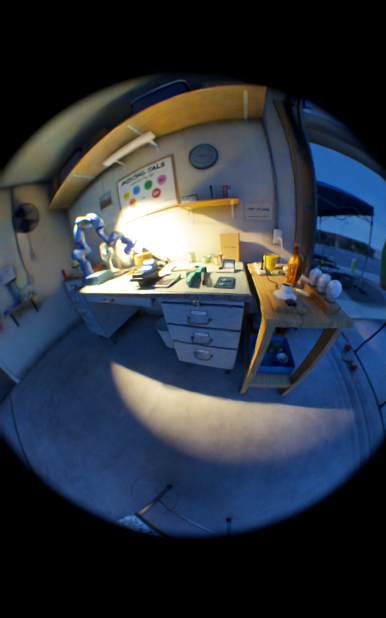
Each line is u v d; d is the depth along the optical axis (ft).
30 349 2.844
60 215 3.635
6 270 1.545
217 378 2.879
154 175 2.551
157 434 1.764
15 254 1.907
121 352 3.914
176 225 3.364
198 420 2.025
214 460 1.250
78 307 3.518
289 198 2.027
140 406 2.324
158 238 3.745
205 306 1.807
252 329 3.359
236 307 1.677
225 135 1.457
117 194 3.063
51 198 2.369
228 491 0.635
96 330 3.900
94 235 4.345
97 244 4.576
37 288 3.369
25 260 2.506
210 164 2.059
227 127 1.261
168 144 1.880
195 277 2.114
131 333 4.802
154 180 2.649
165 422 2.010
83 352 3.891
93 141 1.110
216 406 2.258
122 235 3.293
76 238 2.710
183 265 3.092
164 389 2.737
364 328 2.559
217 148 1.775
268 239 2.828
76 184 2.439
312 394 1.827
